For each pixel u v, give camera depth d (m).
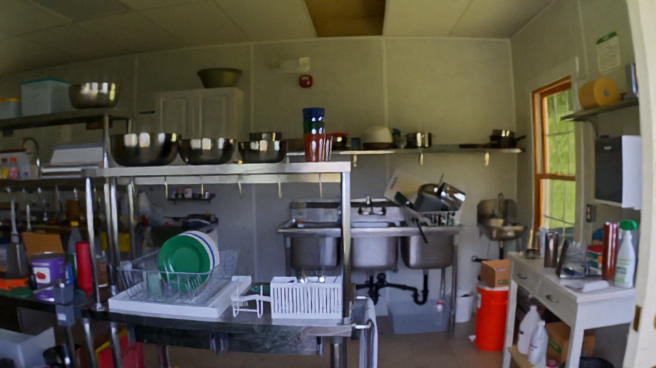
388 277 4.241
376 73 4.193
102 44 3.937
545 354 2.336
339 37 4.210
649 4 0.696
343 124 4.238
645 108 0.729
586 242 2.607
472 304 4.165
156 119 4.077
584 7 2.427
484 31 3.878
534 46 3.417
